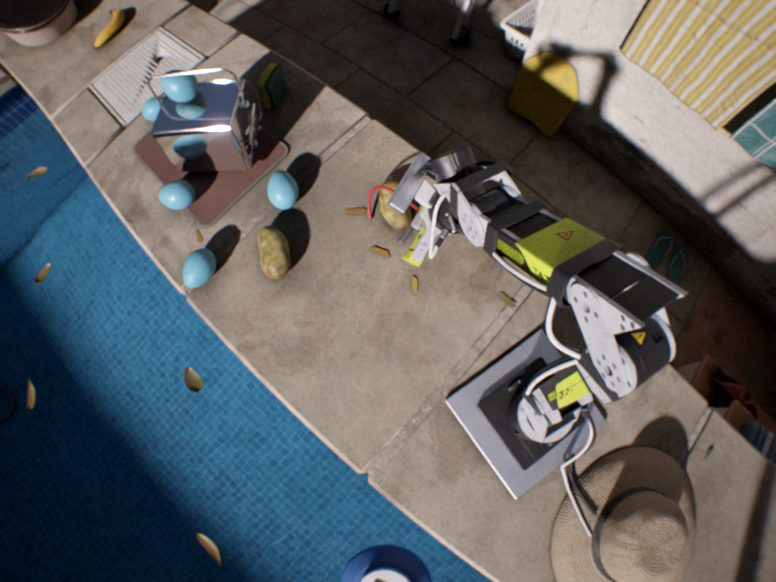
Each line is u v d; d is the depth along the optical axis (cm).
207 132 71.4
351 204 86.0
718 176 145.5
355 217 85.2
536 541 68.0
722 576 65.0
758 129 111.1
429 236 68.6
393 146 90.1
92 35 103.6
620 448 72.8
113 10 106.9
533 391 61.1
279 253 77.9
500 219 48.8
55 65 100.1
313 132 90.8
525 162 193.1
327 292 80.9
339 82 205.0
